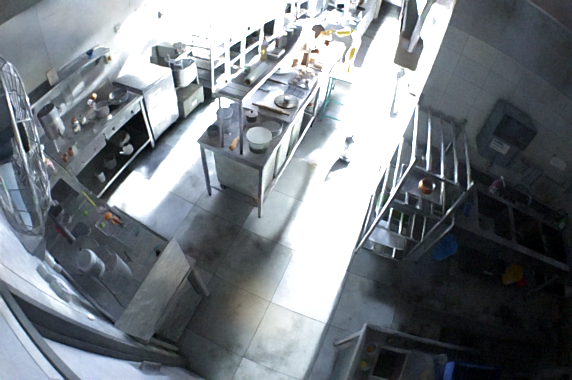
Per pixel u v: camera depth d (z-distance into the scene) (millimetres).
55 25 1771
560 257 2080
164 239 2678
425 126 2459
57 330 512
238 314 2293
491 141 1976
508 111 1791
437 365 1376
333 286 2581
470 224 2183
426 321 2367
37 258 1037
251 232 2870
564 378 1110
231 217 2954
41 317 450
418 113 2199
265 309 2360
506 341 2137
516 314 2359
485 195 2465
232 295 2406
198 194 3084
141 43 3171
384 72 5586
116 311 1389
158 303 1381
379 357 1959
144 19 2994
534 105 1755
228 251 2695
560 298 2283
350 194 3345
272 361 2039
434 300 2525
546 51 1402
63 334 538
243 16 4660
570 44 1221
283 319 2316
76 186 1933
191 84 3961
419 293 2577
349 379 1313
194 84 3966
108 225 1774
